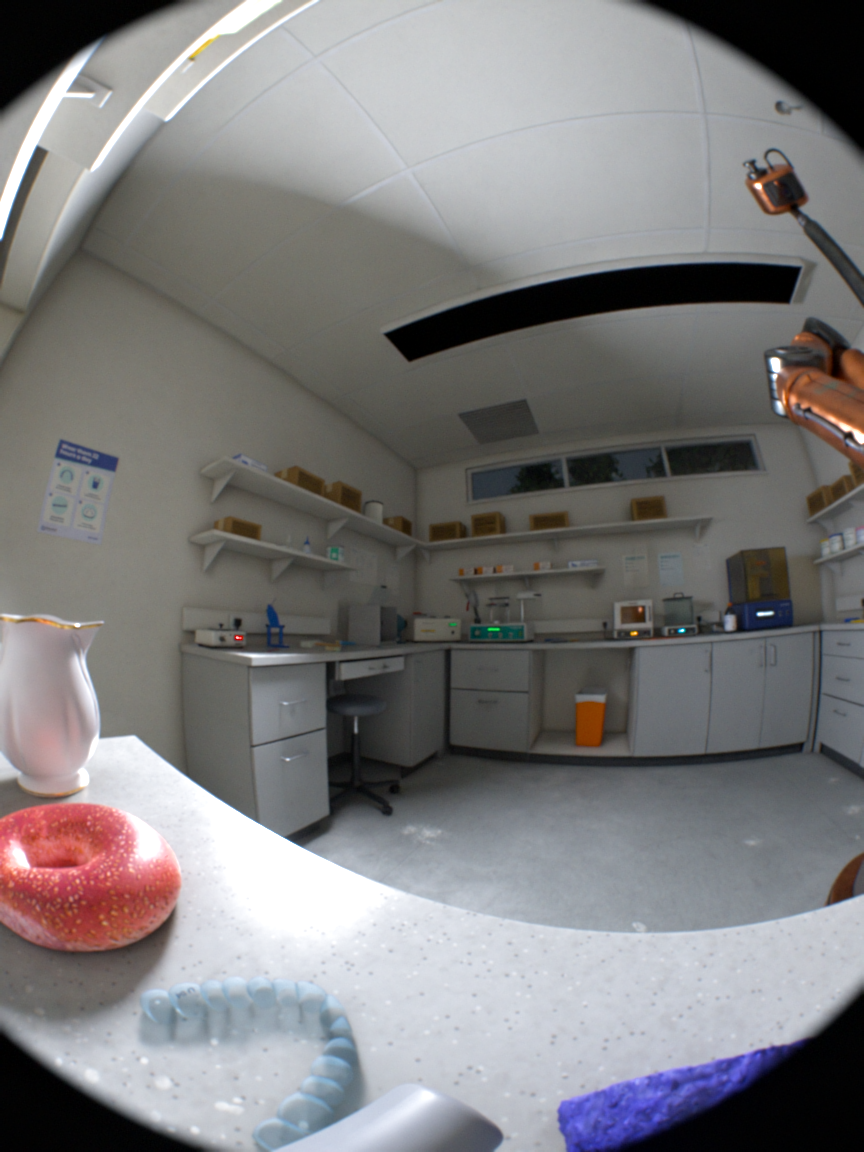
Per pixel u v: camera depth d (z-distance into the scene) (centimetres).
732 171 42.5
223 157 64.5
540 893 92.3
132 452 128.9
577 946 7.1
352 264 133.5
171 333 138.9
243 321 163.1
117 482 123.2
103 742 22.0
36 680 12.3
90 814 9.0
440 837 140.3
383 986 6.1
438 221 109.1
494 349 195.6
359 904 10.4
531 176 80.9
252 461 172.9
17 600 82.7
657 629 247.0
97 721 16.0
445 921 9.5
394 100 51.4
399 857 123.4
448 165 80.5
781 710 144.5
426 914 9.9
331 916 9.5
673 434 254.8
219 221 95.7
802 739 130.4
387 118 59.2
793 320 100.2
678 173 57.1
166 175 63.3
